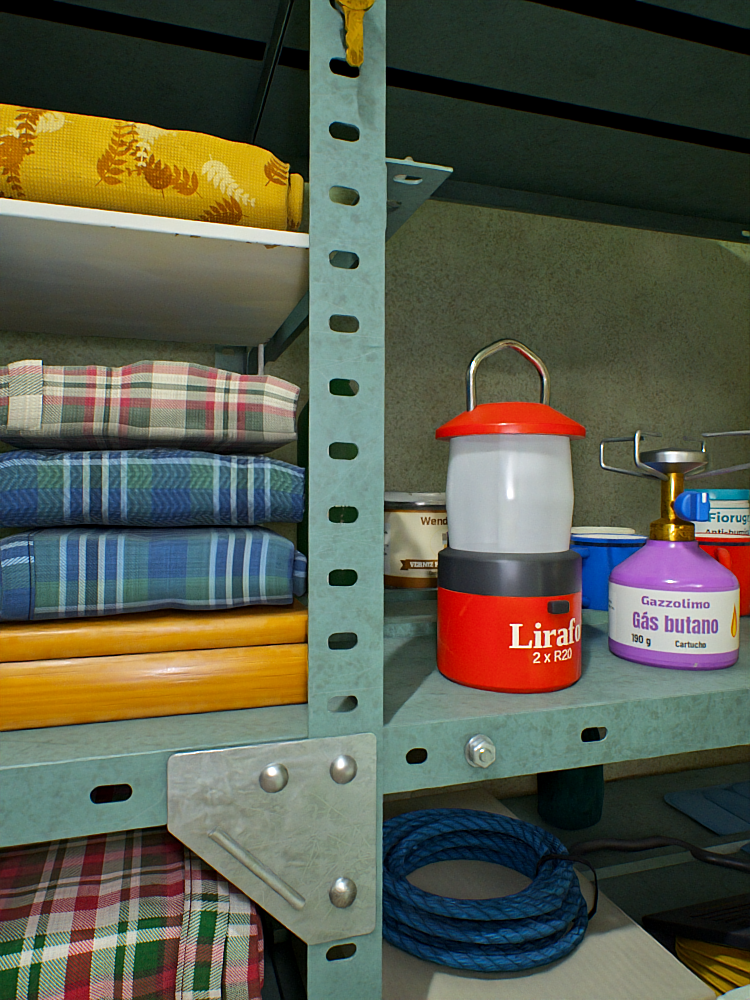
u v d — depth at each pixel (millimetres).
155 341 1034
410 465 1160
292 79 762
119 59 728
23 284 484
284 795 339
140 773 323
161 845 428
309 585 344
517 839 616
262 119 846
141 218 379
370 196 351
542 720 387
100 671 361
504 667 415
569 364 1252
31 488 359
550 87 776
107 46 706
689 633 470
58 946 346
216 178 387
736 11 651
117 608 371
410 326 1158
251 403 388
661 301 1311
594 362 1268
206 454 392
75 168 364
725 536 724
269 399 390
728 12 652
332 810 347
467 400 445
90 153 366
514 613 414
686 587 471
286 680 391
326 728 347
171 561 374
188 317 577
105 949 352
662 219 1125
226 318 580
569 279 1250
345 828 349
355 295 349
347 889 345
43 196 369
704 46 703
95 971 348
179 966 355
